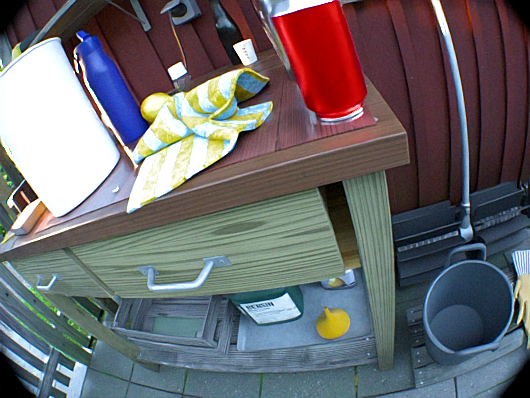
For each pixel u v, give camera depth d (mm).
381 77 778
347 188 281
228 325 915
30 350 1360
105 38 726
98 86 437
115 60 777
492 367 537
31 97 283
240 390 879
